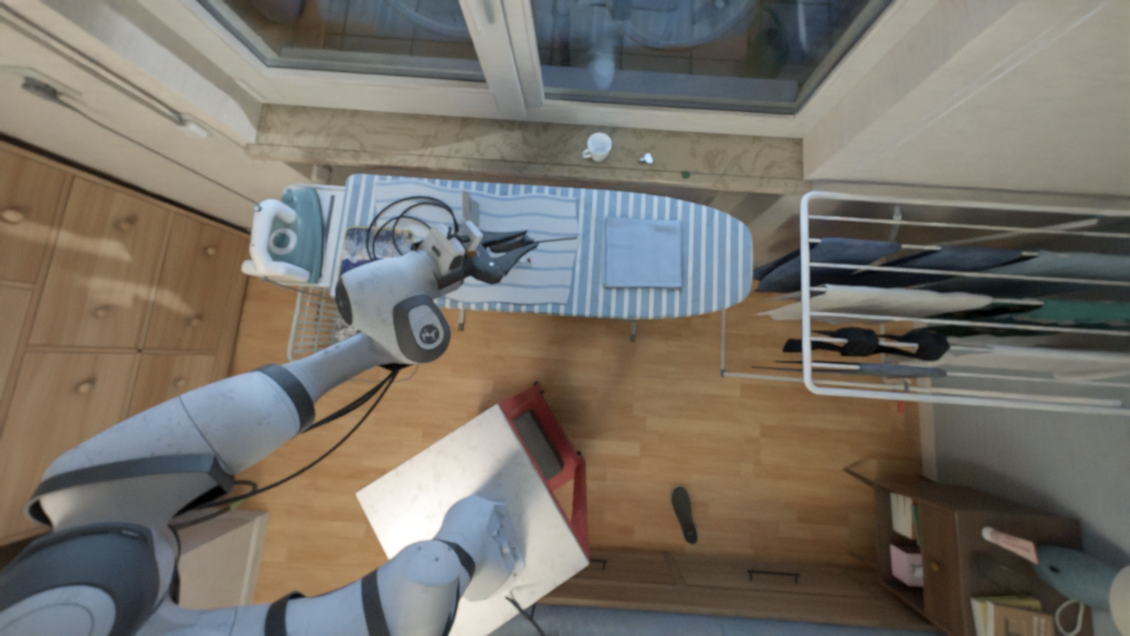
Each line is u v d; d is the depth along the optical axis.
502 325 1.815
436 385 1.772
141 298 1.391
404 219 0.970
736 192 1.382
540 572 0.817
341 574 1.654
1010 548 1.111
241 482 1.692
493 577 0.739
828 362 1.048
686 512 1.644
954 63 0.629
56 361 1.183
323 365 0.552
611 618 1.245
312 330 1.649
